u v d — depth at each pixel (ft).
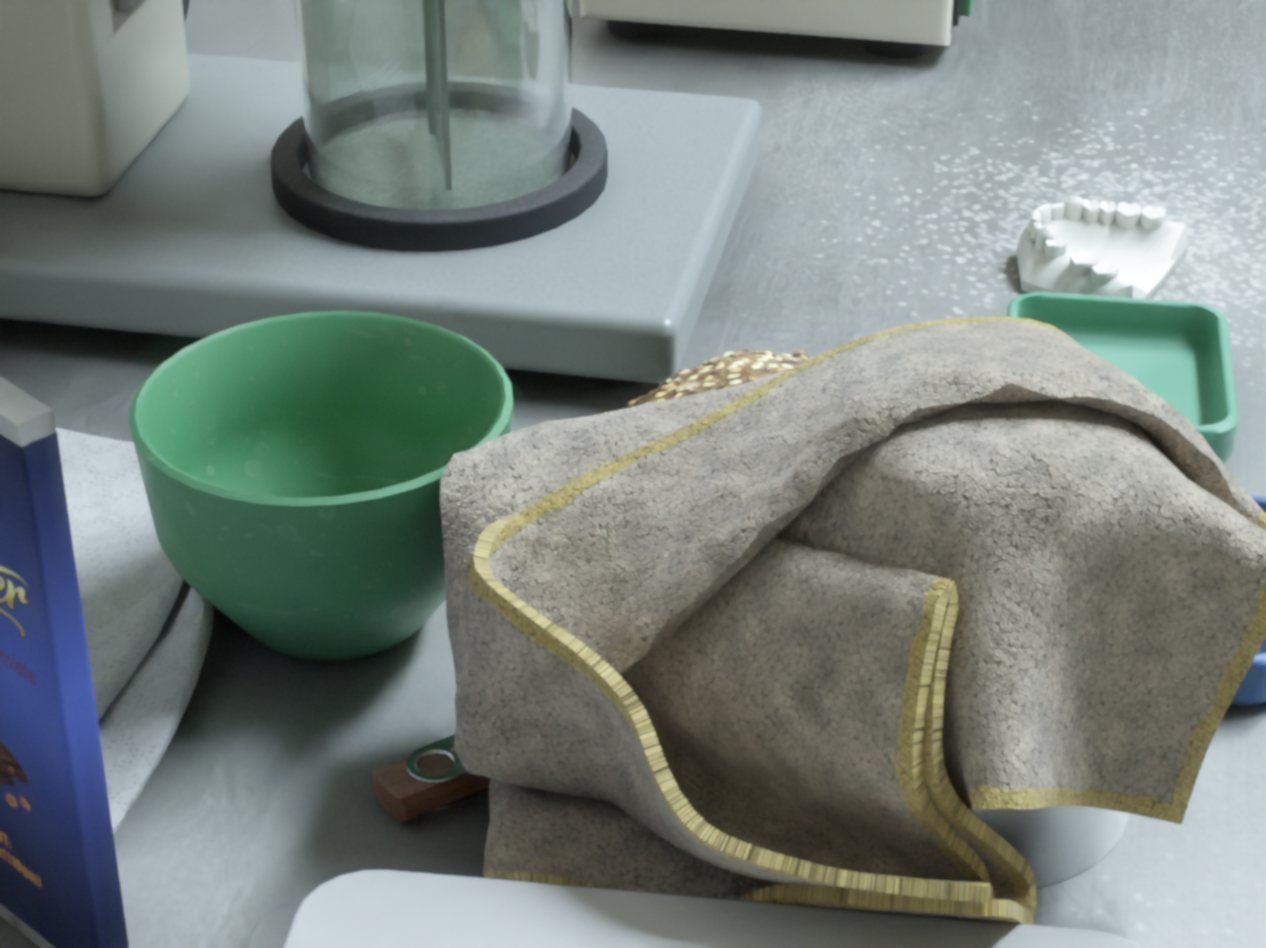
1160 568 2.073
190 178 3.186
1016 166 3.479
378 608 2.389
